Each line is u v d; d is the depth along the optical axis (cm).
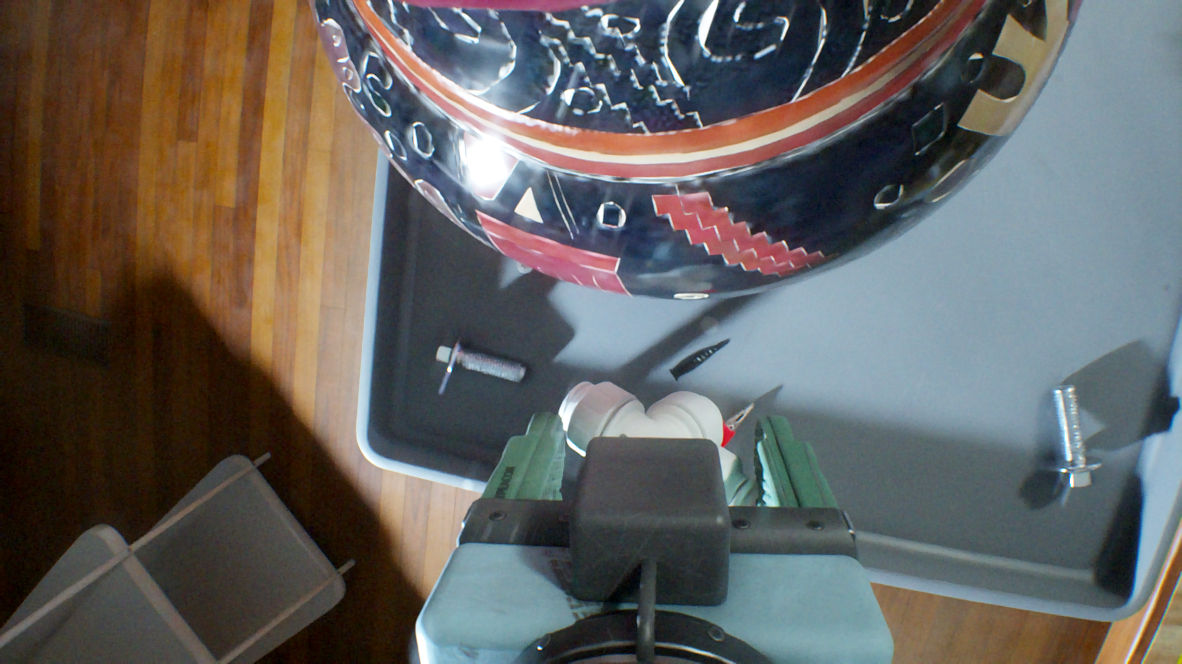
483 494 19.1
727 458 23.2
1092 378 31.2
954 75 13.4
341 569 136.1
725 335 34.9
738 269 17.2
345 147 125.7
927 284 32.3
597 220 16.0
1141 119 28.8
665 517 12.3
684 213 15.4
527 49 11.8
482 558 14.5
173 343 142.5
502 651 12.4
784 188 14.7
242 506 145.3
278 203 130.9
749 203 15.0
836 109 12.9
